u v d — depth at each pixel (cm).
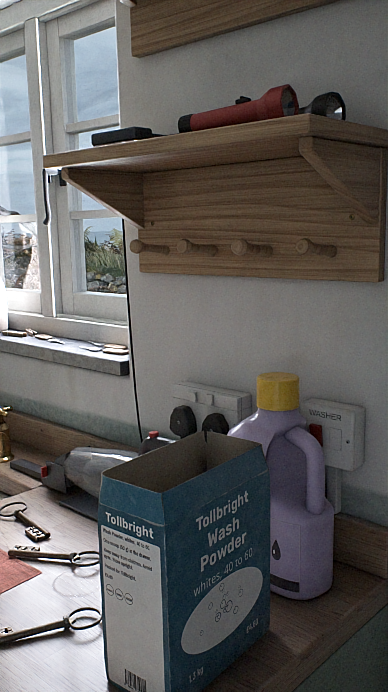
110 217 139.2
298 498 86.2
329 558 85.9
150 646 65.1
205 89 101.2
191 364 112.1
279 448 85.6
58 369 139.6
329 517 84.8
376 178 81.3
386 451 89.0
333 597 85.8
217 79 99.4
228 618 71.5
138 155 85.1
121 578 66.3
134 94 112.0
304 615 82.0
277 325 98.4
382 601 89.6
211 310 107.1
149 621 64.6
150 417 121.5
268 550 77.0
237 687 69.4
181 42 101.0
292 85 90.7
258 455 74.3
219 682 70.3
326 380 93.9
